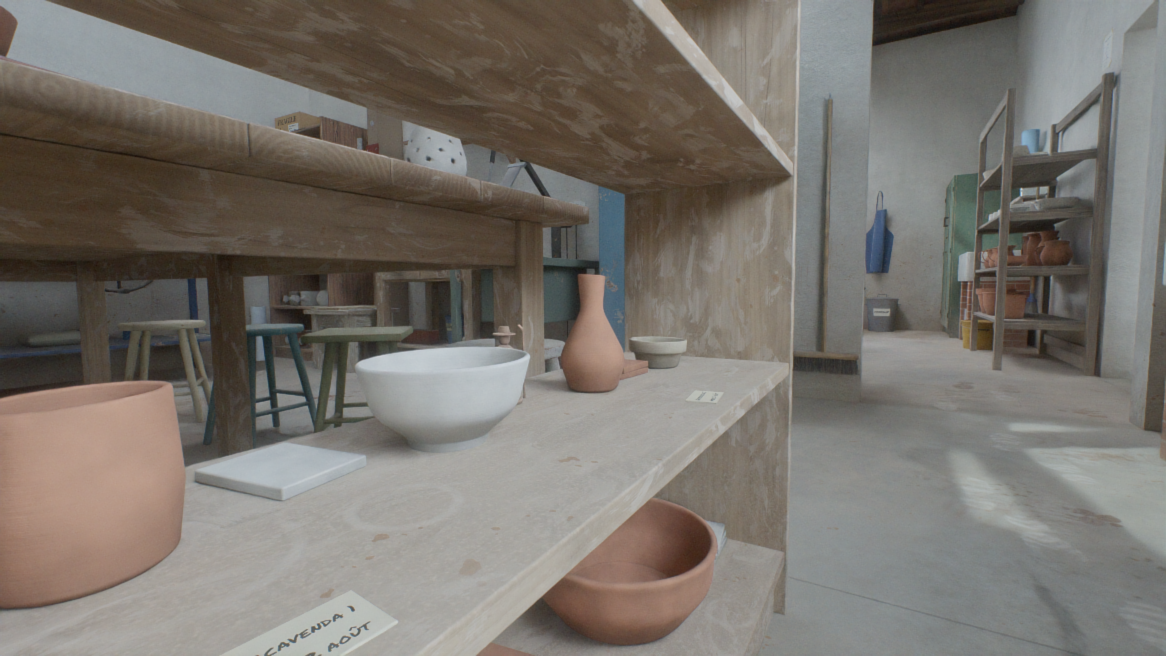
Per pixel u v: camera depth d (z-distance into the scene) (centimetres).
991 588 99.9
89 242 46.6
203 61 397.0
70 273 221.6
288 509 31.7
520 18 34.9
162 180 51.1
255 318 421.7
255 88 429.8
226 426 164.3
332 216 66.7
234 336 165.1
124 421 23.3
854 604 95.3
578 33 37.0
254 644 19.5
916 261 635.8
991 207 524.3
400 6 33.3
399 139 406.8
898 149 637.4
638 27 36.3
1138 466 164.8
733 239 92.3
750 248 90.9
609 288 251.5
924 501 139.9
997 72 583.9
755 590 80.0
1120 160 306.5
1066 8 408.0
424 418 39.0
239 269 161.4
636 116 55.3
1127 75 302.5
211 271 162.4
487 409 40.8
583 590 64.3
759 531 93.6
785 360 89.2
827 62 252.7
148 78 368.2
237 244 57.1
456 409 39.3
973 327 443.6
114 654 19.2
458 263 86.6
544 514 30.7
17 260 208.0
